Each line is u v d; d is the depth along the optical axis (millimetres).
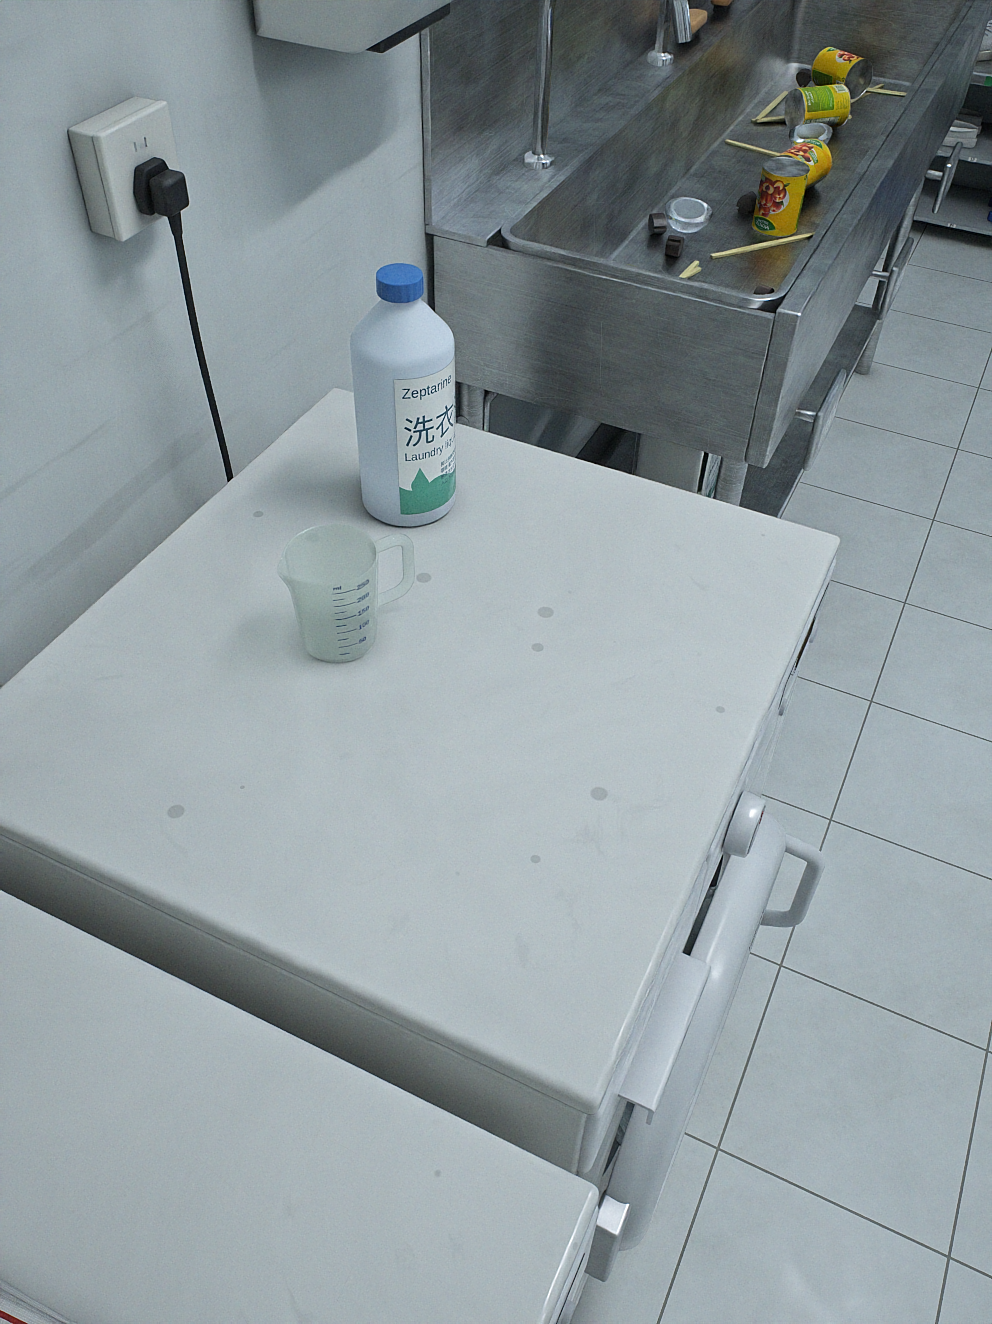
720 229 1907
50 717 869
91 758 841
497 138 1552
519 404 2002
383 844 793
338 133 1225
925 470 2584
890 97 2372
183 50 974
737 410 1440
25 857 820
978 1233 1425
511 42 1497
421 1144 648
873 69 2441
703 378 1432
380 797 822
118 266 988
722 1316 1352
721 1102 1536
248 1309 586
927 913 1754
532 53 1564
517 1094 705
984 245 3410
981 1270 1395
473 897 765
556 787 833
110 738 855
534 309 1477
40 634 1052
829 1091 1550
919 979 1674
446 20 1329
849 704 2063
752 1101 1538
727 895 985
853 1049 1594
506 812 815
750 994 1650
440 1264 603
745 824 879
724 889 990
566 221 1627
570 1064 683
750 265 1817
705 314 1375
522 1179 635
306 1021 783
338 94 1202
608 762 851
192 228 1060
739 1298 1367
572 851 793
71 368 977
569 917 755
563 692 900
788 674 961
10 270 882
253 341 1208
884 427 2704
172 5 946
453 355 955
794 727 2020
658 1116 930
